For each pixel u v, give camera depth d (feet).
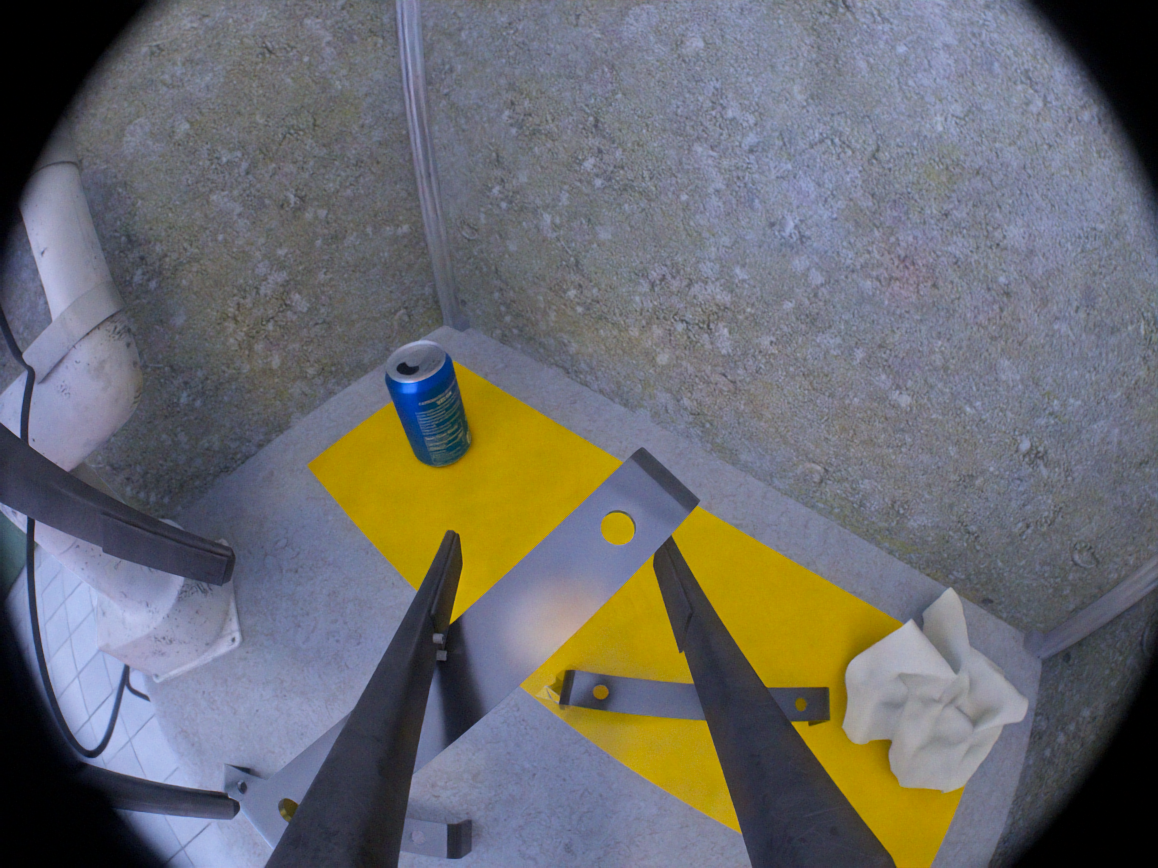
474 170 1.375
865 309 0.872
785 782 0.181
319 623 1.032
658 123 0.909
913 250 0.720
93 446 0.544
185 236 0.891
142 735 2.072
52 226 0.333
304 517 1.271
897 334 0.849
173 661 0.796
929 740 0.760
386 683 0.240
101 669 2.347
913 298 0.777
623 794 0.784
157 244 0.821
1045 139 0.389
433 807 0.734
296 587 1.099
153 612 0.735
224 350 1.179
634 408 1.611
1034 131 0.398
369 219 1.431
